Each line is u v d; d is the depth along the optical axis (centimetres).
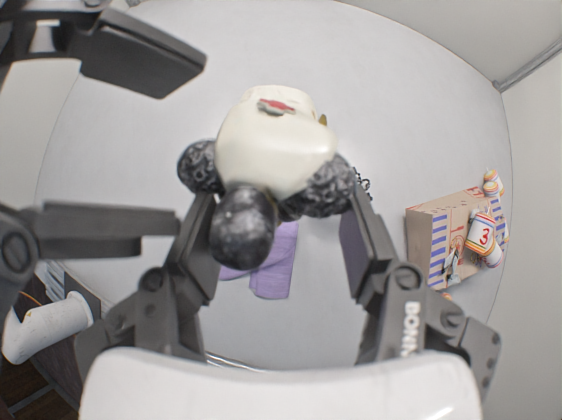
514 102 38.8
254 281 41.3
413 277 5.5
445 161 43.7
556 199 22.5
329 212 7.9
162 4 49.5
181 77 5.7
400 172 43.5
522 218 37.0
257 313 41.5
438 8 32.9
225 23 47.4
